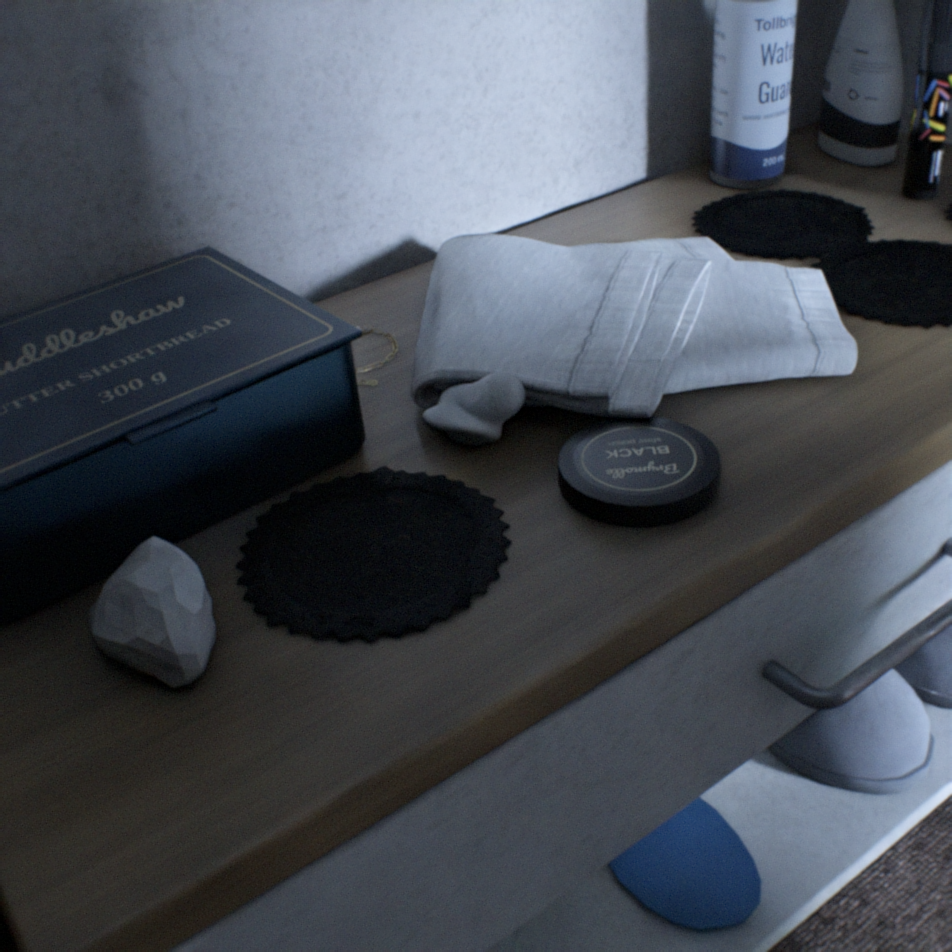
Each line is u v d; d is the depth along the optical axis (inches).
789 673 20.19
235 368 19.39
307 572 18.68
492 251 26.77
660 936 29.04
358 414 21.14
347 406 20.79
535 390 21.26
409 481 20.57
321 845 14.91
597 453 20.16
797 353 22.25
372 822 15.36
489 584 18.15
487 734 16.09
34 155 22.47
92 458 17.80
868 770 31.61
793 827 31.51
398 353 24.94
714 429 21.41
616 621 17.19
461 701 16.05
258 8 23.95
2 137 21.95
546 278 25.56
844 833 31.20
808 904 29.51
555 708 16.85
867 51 30.74
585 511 19.39
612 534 18.98
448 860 16.95
